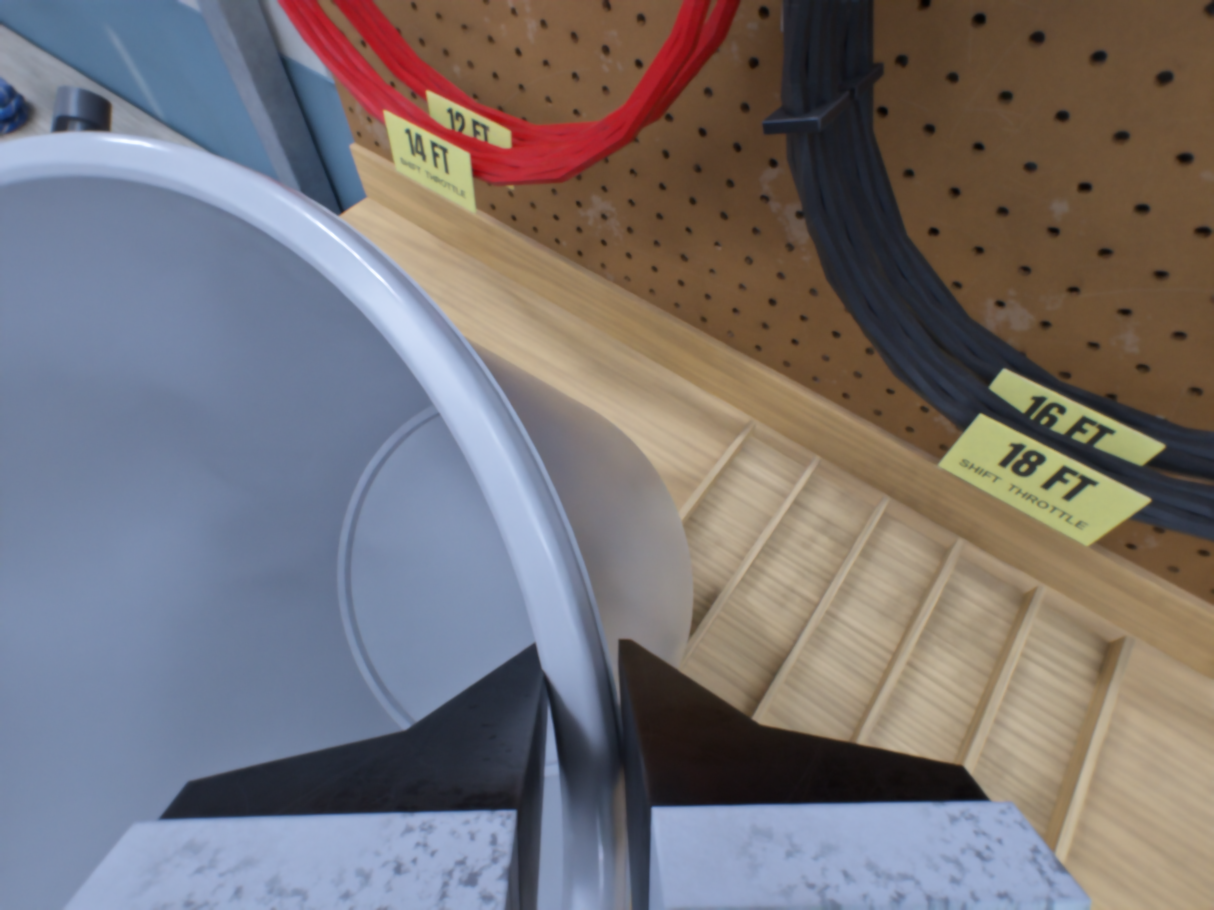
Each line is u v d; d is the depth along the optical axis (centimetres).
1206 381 34.1
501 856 6.2
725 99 39.5
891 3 31.1
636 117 32.8
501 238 62.5
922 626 45.7
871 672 45.8
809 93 27.7
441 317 12.3
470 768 7.7
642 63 43.9
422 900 5.8
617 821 10.9
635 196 49.4
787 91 27.6
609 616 15.6
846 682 45.4
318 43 44.7
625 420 57.6
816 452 55.8
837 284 32.1
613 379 60.0
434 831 6.5
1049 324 39.3
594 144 35.7
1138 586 44.9
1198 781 43.3
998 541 50.0
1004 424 32.4
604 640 11.6
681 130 42.9
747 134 40.2
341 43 44.8
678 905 5.8
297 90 71.6
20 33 112.7
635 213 50.6
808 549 50.6
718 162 42.9
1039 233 34.1
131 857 6.2
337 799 7.2
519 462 11.3
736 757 8.0
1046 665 46.3
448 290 65.6
